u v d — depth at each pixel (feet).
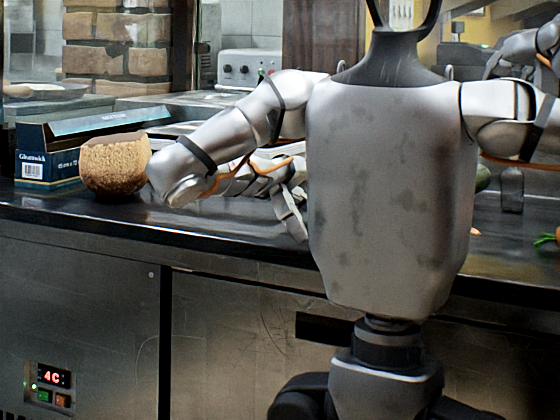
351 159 3.830
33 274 6.101
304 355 5.119
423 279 3.710
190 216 5.195
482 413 3.847
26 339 6.137
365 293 3.841
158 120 7.401
